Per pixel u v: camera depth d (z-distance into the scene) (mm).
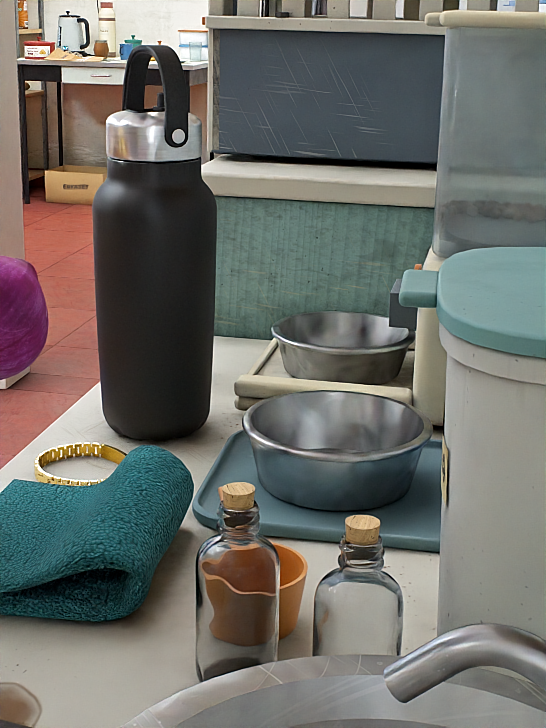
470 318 448
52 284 4489
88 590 622
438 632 532
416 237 1065
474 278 506
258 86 1132
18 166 3238
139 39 6397
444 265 537
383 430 814
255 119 1142
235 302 1120
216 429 884
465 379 464
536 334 428
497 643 295
